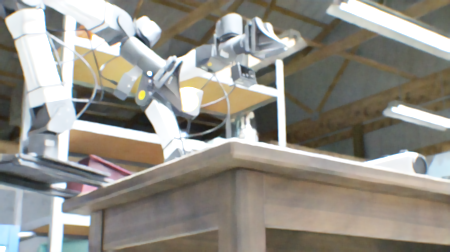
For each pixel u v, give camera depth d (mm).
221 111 3562
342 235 1915
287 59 11523
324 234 1869
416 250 2117
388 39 9897
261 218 1037
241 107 3499
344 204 1179
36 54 1306
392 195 1273
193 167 1049
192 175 1093
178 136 1790
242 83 1660
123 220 1333
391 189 1241
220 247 1034
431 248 2170
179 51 10683
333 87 10469
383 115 9549
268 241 1730
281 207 1080
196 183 1135
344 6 4854
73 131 2637
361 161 8743
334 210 1159
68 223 2412
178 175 1091
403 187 1224
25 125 2861
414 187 1233
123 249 1457
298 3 10285
